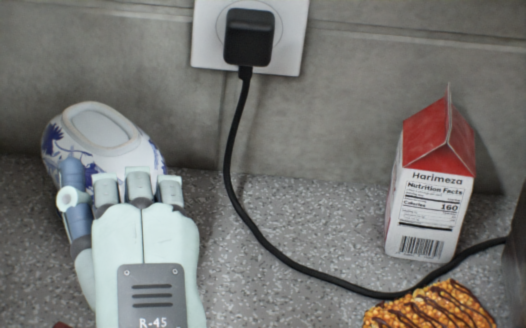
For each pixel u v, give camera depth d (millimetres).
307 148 998
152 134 991
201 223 965
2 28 925
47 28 924
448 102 891
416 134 911
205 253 941
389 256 959
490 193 1028
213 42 919
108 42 932
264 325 893
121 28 923
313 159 1006
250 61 900
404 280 941
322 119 978
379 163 1008
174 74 951
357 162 1007
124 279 617
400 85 954
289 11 899
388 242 948
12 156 1002
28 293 893
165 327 607
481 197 1022
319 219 982
